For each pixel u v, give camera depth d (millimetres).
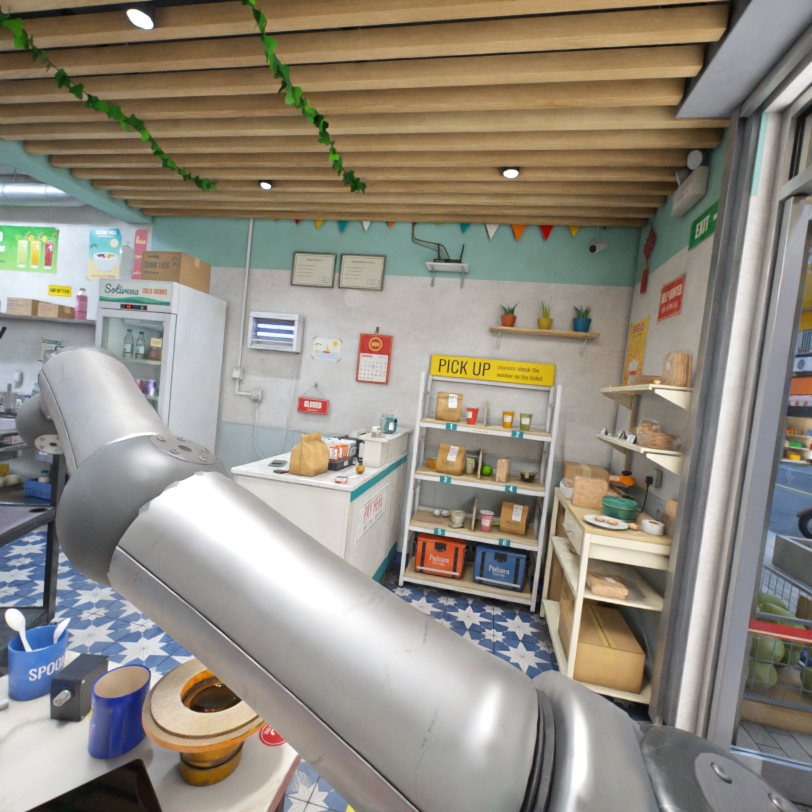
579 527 1885
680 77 1613
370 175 2477
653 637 1961
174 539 223
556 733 187
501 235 3038
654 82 1631
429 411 3175
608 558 1813
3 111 2250
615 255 2892
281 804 743
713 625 1618
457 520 2937
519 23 1439
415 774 169
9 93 2055
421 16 1385
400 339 3204
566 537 2642
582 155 2108
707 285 1681
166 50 1709
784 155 1516
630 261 2874
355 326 3272
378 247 3219
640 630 2114
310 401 3331
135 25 1563
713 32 1337
